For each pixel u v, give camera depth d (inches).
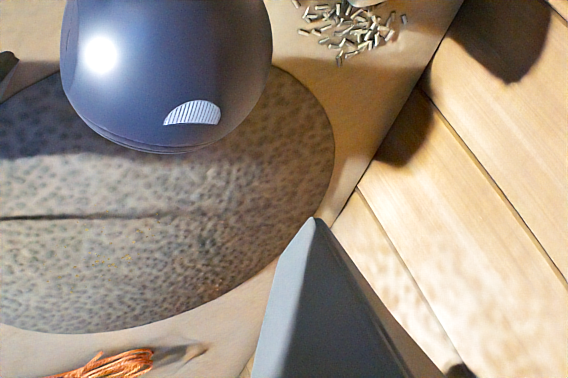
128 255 21.26
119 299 23.38
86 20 8.79
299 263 4.21
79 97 9.40
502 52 17.40
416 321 21.93
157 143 9.82
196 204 20.64
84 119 9.96
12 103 14.08
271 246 25.05
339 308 3.61
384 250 23.36
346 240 25.58
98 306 23.15
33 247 18.69
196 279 24.63
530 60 16.50
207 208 21.09
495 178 18.15
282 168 21.10
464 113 19.08
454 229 19.92
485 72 18.10
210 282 25.31
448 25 18.98
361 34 17.60
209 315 28.09
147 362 27.37
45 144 15.62
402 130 21.88
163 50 8.68
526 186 17.08
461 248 19.68
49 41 13.40
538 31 16.10
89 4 8.80
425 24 18.50
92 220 18.95
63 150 16.09
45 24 12.99
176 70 8.83
